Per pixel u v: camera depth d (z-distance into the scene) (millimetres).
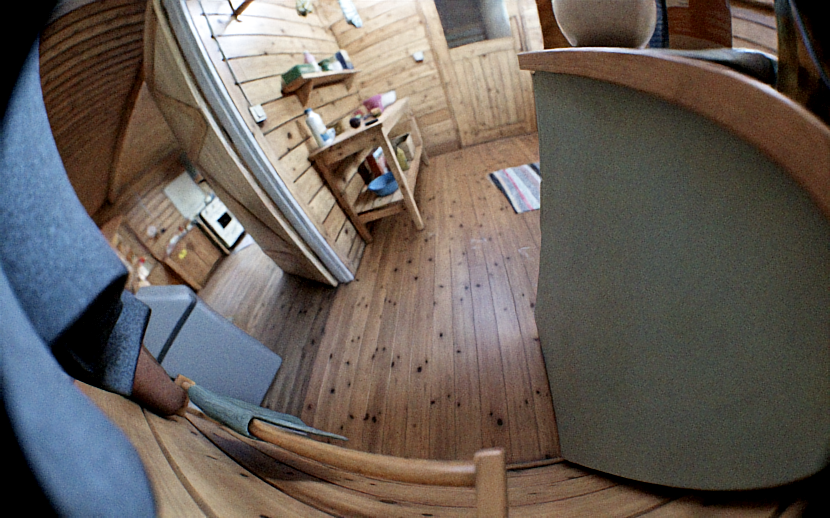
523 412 613
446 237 1343
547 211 406
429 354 875
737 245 50
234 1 429
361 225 1468
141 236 1688
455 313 970
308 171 1091
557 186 323
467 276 1089
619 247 184
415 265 1264
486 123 2083
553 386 534
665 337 119
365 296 1224
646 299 146
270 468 238
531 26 1320
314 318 1235
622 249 179
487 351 806
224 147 680
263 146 775
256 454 288
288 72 825
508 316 875
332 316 1199
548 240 440
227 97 567
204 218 2551
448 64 1675
